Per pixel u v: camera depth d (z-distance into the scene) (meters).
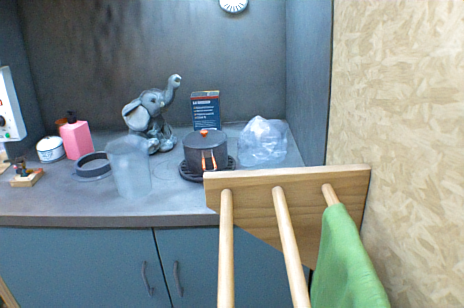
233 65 1.278
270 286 0.979
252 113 1.369
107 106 1.344
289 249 0.391
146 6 1.167
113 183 0.987
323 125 0.778
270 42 1.238
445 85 0.295
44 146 1.107
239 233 0.878
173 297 1.001
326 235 0.473
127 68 1.274
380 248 0.476
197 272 0.946
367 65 0.498
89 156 1.114
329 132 0.751
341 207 0.449
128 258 0.922
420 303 0.346
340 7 0.594
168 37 1.224
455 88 0.279
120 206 0.877
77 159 1.080
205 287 0.977
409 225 0.385
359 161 0.565
